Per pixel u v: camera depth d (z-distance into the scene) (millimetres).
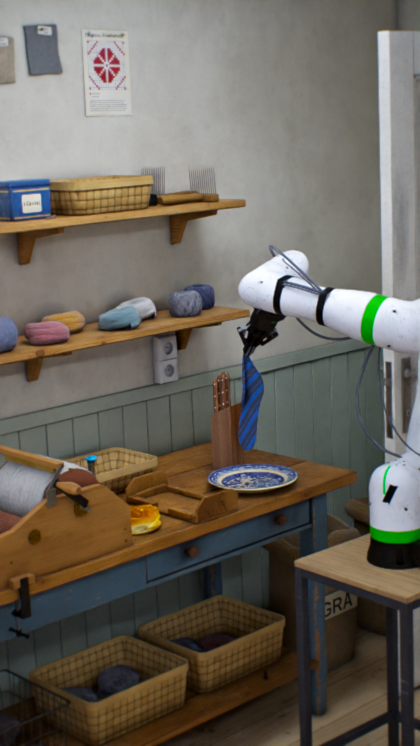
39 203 3333
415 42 3598
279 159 4178
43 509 2918
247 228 4112
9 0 3394
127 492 3450
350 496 4639
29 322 3397
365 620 4422
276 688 4021
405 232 3664
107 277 3734
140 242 3806
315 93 4262
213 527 3289
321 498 3692
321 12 4237
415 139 3650
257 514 3399
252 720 3815
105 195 3422
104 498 3042
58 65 3518
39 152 3517
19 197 3288
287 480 3546
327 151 4336
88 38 3586
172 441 3990
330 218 4386
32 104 3483
